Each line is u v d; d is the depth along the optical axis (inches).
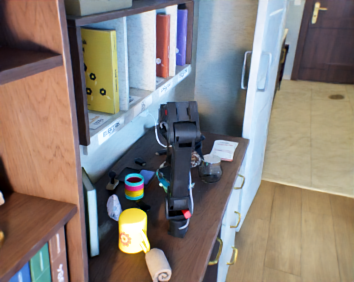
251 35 99.29
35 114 26.87
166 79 56.67
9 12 24.24
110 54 39.40
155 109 79.93
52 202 29.27
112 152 62.84
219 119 111.50
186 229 46.14
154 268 39.06
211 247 44.60
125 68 41.33
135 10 41.42
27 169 29.24
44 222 27.05
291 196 109.51
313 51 219.53
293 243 90.92
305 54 221.42
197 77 108.53
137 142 70.76
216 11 99.78
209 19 101.13
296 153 135.70
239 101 107.32
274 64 94.73
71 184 28.45
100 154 58.80
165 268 38.87
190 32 64.27
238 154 67.31
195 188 56.24
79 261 31.45
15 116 27.50
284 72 228.86
